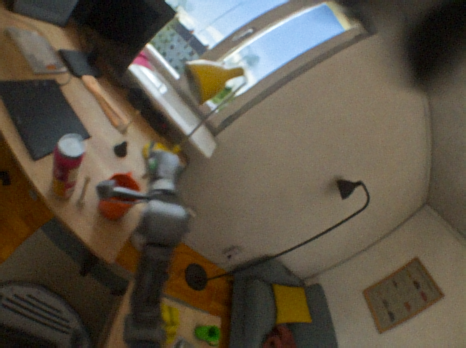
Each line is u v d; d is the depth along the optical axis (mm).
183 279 1055
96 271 570
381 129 737
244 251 1331
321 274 1535
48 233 417
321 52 619
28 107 141
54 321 173
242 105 812
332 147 834
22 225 296
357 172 904
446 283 425
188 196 1048
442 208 738
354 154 843
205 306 1033
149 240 184
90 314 391
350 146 820
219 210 1097
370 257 1242
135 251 874
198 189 1016
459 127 358
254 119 786
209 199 1053
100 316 428
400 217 1125
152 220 181
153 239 185
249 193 1016
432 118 573
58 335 154
